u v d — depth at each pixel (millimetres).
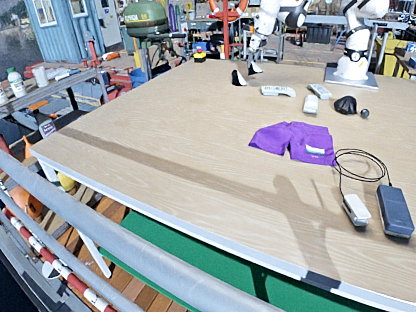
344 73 1139
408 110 844
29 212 1391
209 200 531
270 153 667
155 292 1196
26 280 1238
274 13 905
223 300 153
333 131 745
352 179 552
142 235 1233
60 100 4918
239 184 568
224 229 462
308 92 1037
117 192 576
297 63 4782
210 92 1105
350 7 1013
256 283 986
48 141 817
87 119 952
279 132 698
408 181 527
